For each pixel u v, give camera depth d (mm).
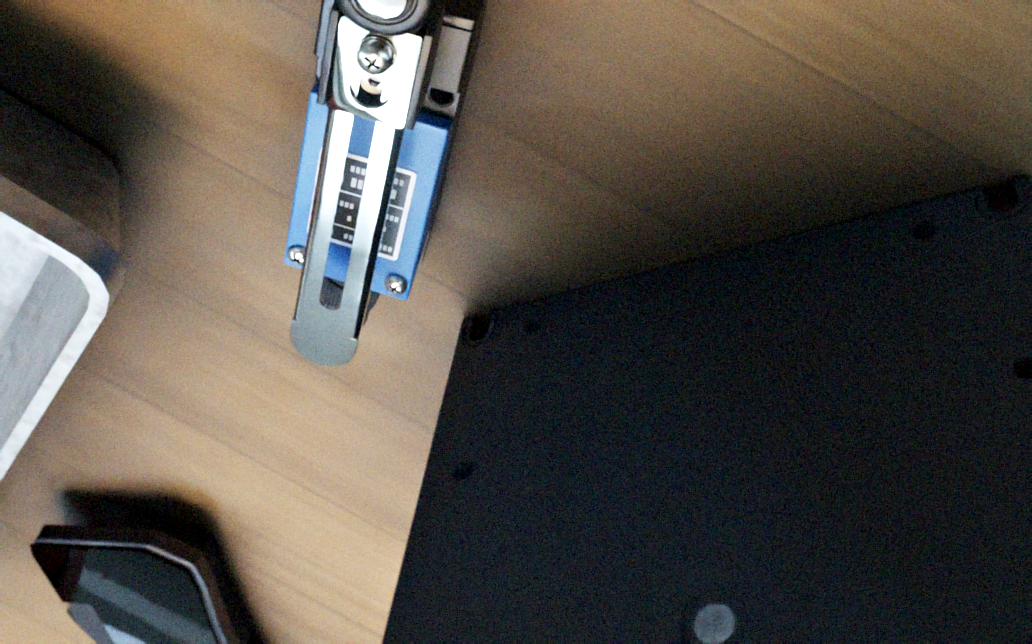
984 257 201
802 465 186
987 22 200
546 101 232
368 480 310
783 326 213
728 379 209
